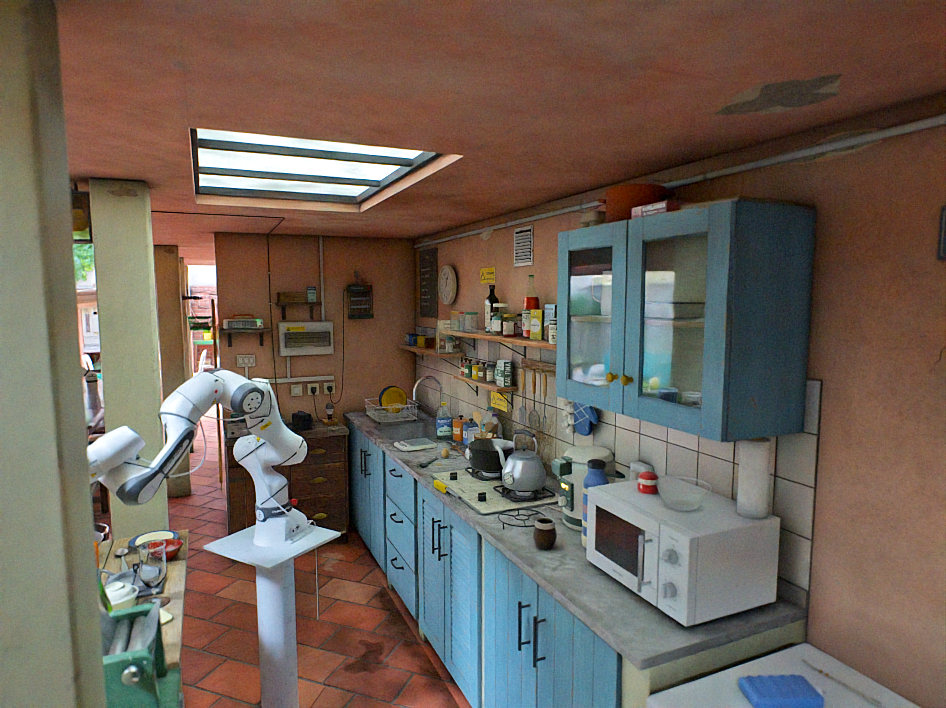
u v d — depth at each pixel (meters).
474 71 1.191
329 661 2.918
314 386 4.412
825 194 1.587
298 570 3.897
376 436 3.770
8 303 0.774
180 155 1.888
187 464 5.337
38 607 0.819
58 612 0.830
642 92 1.316
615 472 2.317
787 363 1.613
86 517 0.946
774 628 1.636
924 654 1.414
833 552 1.611
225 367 4.191
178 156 1.901
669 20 0.970
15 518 0.799
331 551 4.181
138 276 2.313
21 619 0.813
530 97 1.347
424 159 2.174
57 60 0.898
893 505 1.463
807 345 1.639
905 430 1.431
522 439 3.175
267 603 2.133
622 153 1.877
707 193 1.956
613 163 2.017
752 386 1.568
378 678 2.786
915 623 1.429
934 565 1.386
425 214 3.252
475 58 1.126
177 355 5.221
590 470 2.066
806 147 1.630
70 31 1.007
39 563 0.815
